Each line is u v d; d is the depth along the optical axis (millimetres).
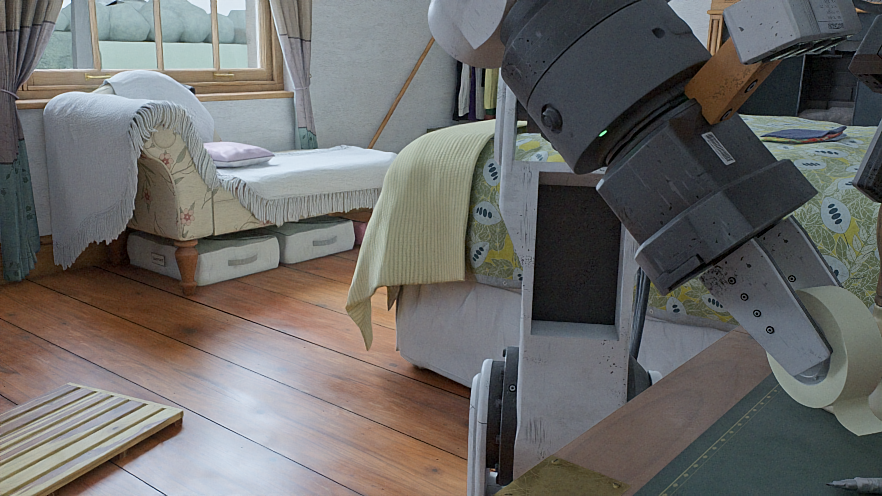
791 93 4280
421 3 5020
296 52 4175
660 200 377
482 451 804
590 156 416
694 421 532
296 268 3645
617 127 395
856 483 448
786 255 410
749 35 334
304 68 4249
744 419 535
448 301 2396
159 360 2584
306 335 2824
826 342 364
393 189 2361
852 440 511
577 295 821
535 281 824
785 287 365
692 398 566
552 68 396
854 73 435
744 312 379
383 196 2391
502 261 2160
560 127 409
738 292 379
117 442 1985
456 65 5385
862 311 368
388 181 2383
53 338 2755
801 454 491
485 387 810
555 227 813
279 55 4363
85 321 2922
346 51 4604
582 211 807
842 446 503
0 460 1897
